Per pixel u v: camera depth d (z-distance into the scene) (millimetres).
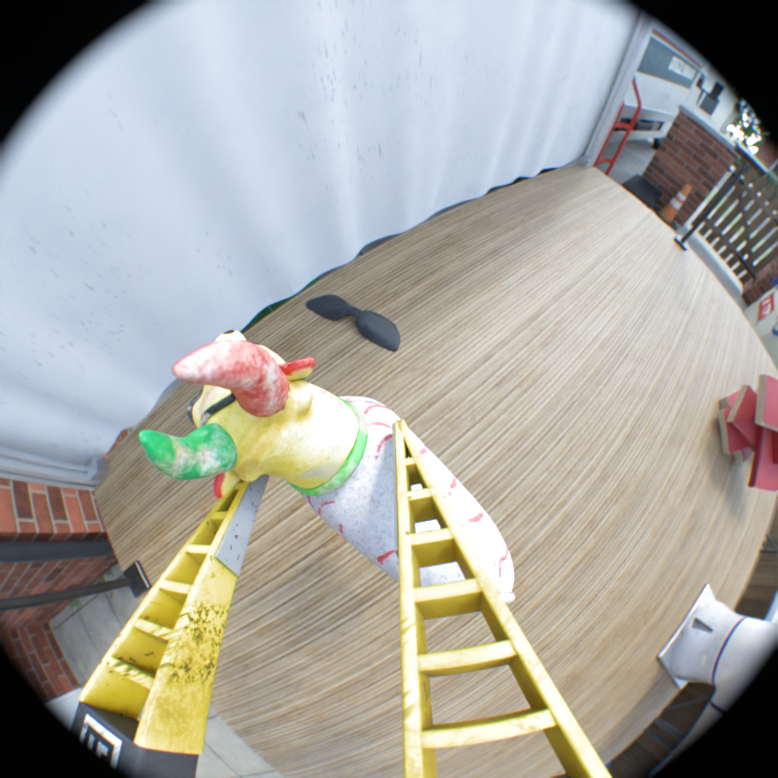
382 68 255
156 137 183
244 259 423
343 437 103
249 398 63
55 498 577
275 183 341
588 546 389
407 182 480
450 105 367
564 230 612
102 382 354
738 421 369
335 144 332
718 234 1444
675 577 345
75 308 249
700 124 868
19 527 373
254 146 272
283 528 419
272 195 354
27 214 119
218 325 481
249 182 309
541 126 520
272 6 115
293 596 384
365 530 112
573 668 315
